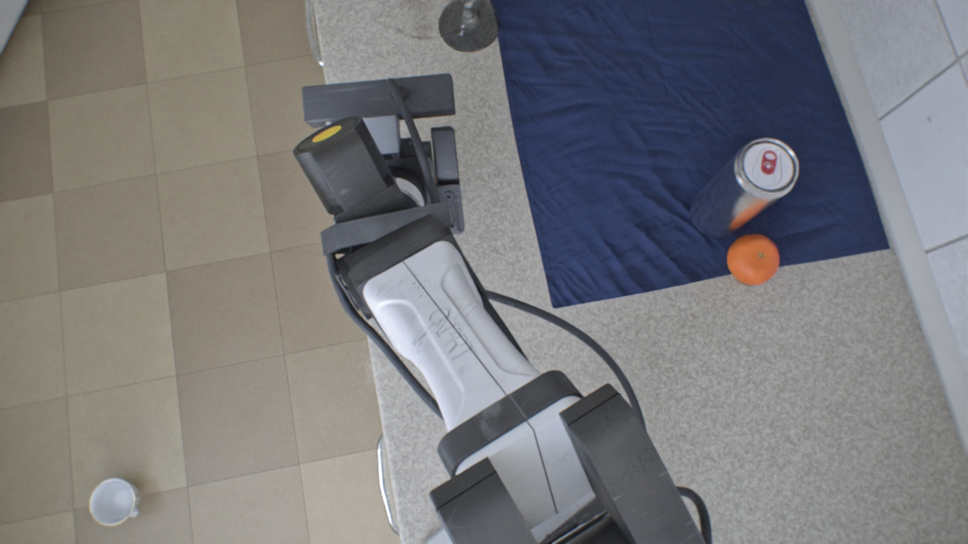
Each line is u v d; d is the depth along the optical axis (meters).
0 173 1.730
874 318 0.751
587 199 0.778
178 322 1.649
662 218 0.773
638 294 0.755
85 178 1.728
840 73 0.806
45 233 1.696
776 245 0.767
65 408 1.603
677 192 0.780
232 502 1.559
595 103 0.804
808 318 0.750
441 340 0.371
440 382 0.349
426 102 0.574
